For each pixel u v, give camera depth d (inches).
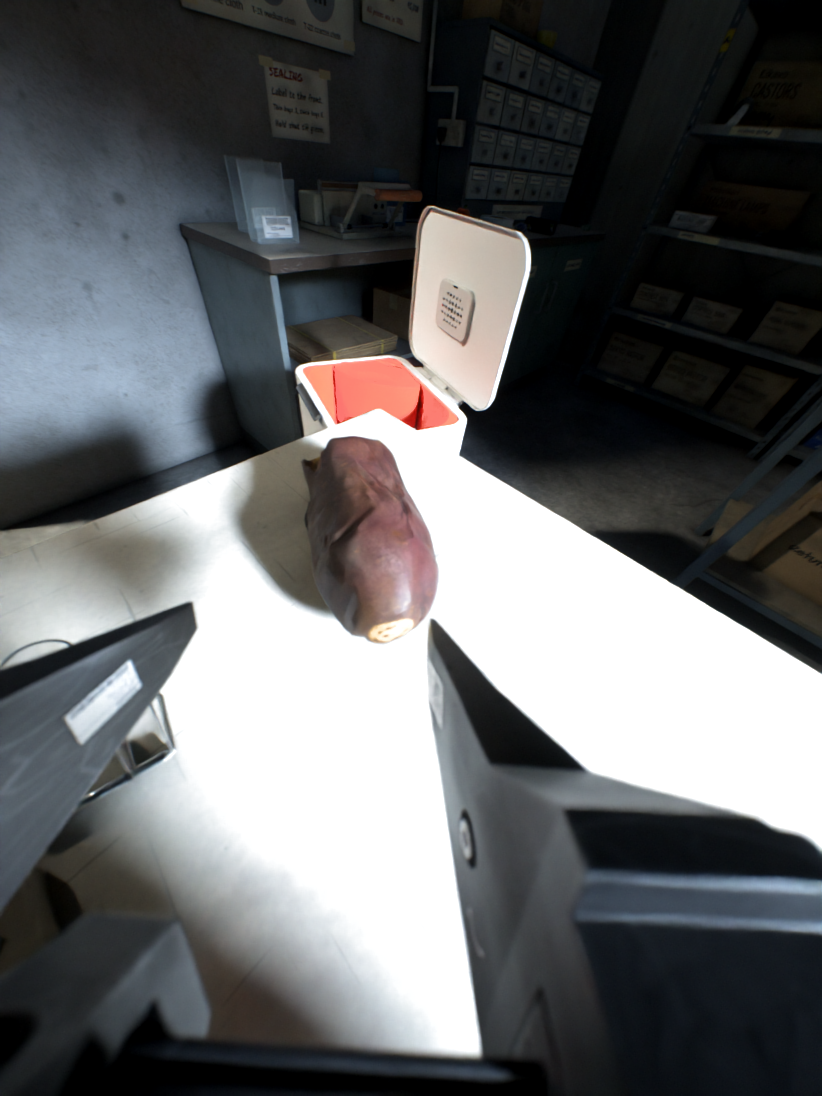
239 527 9.42
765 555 45.90
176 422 60.81
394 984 4.45
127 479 60.34
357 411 34.01
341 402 34.86
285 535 9.36
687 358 86.92
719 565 47.30
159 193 44.09
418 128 61.66
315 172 54.59
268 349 46.81
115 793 5.49
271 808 5.54
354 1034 4.17
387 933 4.75
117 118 38.56
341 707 6.62
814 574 43.01
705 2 69.94
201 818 5.38
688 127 66.91
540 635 8.00
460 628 7.95
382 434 13.06
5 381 43.77
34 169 36.65
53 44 33.42
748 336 80.59
